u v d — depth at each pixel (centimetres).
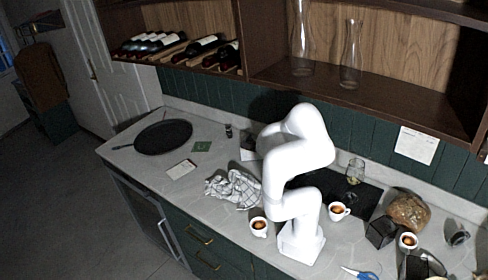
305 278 92.8
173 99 183.9
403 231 99.8
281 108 131.9
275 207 75.0
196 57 115.2
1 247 242.3
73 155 342.9
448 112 70.7
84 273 212.6
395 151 105.5
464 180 90.9
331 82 88.5
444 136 64.2
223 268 139.5
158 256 218.0
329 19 89.7
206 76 150.6
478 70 66.7
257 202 119.2
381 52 85.5
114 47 146.1
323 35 95.4
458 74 72.1
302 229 89.2
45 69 275.4
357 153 119.2
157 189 133.1
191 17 129.1
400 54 81.5
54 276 212.6
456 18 45.4
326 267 94.6
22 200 292.1
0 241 248.5
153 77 186.6
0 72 389.5
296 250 94.7
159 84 187.3
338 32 90.9
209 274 163.8
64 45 254.2
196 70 111.8
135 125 181.0
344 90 83.8
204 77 152.4
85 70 255.6
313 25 95.2
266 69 101.3
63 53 268.7
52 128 355.7
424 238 96.1
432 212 103.7
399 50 80.9
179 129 168.1
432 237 95.7
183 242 156.8
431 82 80.1
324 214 110.9
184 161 144.2
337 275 91.8
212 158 144.5
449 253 89.7
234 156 143.4
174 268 208.8
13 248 239.6
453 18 45.9
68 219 259.3
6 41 373.5
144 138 166.5
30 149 379.2
